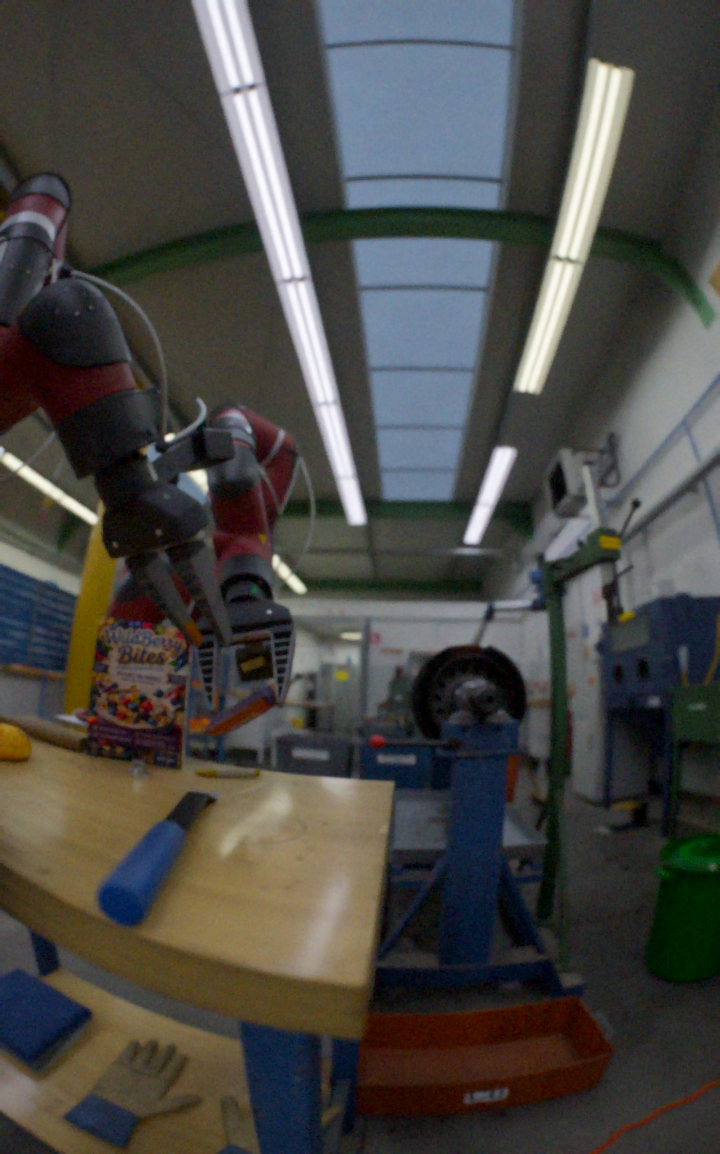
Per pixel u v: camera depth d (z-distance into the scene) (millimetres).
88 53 684
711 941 515
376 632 7636
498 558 9491
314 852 261
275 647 487
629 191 1763
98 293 249
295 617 7854
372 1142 213
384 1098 309
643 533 3119
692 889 628
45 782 284
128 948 114
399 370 4384
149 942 116
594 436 4130
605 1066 286
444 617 7554
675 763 1649
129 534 331
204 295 3071
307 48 1060
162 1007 540
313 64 1181
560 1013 505
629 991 559
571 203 1773
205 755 4006
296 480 6504
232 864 220
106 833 220
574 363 3680
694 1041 272
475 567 10379
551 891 961
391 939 813
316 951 131
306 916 164
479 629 6069
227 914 154
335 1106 232
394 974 750
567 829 2117
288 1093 98
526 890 1372
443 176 2145
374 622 7698
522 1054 432
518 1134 192
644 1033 376
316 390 3887
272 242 2261
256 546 620
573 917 1065
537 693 4634
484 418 4779
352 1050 332
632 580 3376
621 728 2703
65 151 1375
